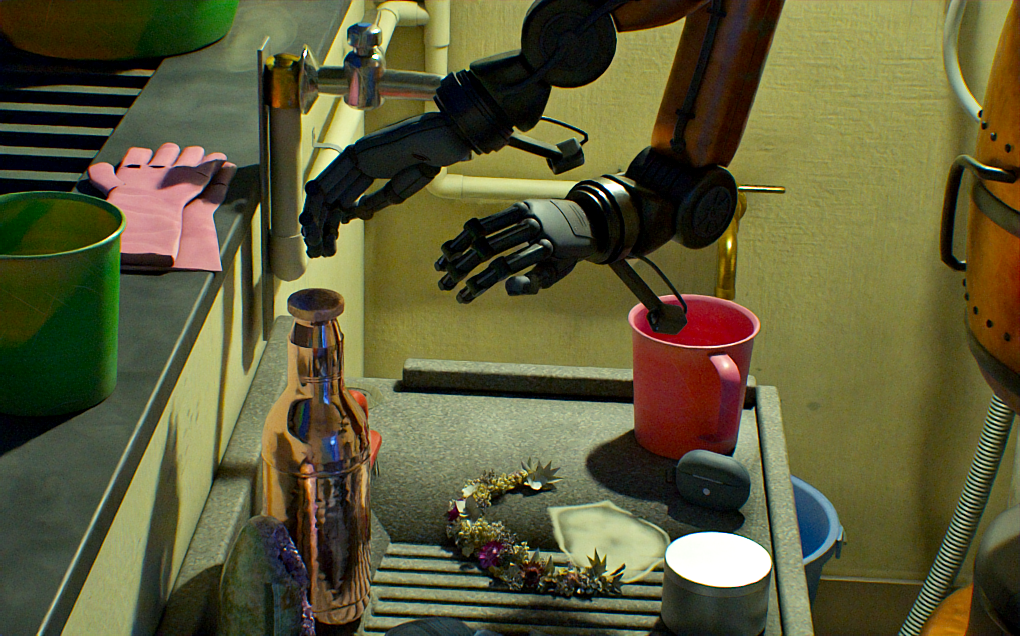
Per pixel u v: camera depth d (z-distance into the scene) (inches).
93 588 49.98
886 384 107.31
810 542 104.75
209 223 64.60
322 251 60.80
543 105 58.95
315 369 58.78
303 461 59.09
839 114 101.69
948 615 78.88
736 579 61.22
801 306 105.83
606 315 106.61
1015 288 66.44
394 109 102.81
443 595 64.03
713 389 71.28
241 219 65.67
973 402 107.45
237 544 56.01
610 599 64.11
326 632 61.95
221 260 62.51
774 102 101.62
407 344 107.87
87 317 51.87
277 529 56.04
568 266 60.19
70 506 48.46
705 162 63.21
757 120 102.03
